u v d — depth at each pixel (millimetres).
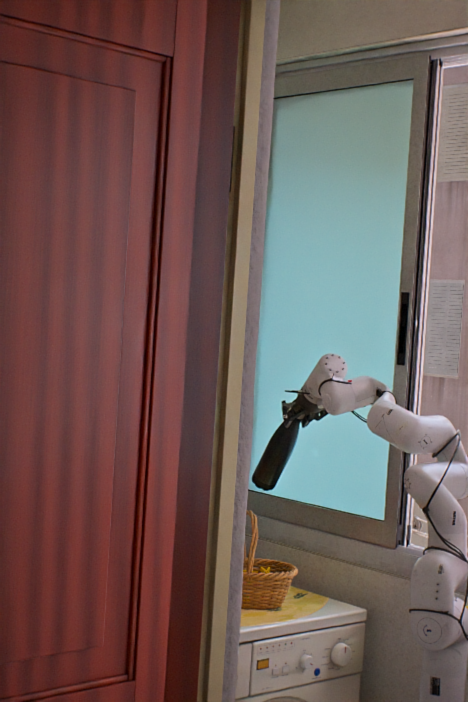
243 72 1641
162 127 1510
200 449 1584
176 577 1570
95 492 1477
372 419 2728
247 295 1726
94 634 1491
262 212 1735
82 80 1422
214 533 1662
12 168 1365
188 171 1537
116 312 1480
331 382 2852
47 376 1417
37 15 1369
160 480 1540
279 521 3389
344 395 2837
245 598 2947
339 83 3265
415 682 2985
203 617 1664
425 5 2979
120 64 1465
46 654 1443
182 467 1564
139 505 1526
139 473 1526
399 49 3093
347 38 3179
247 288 1662
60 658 1464
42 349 1409
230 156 1585
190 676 1599
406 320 3060
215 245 1578
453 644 2558
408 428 2637
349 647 2977
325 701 2972
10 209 1367
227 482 1662
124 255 1483
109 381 1480
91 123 1435
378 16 3097
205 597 1664
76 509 1459
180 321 1545
